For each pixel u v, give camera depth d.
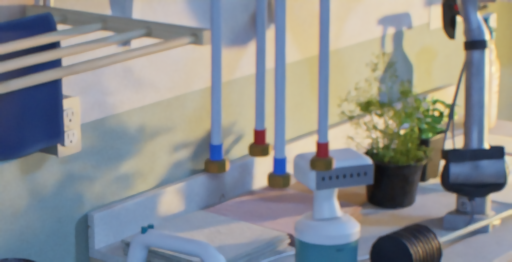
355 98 3.224
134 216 2.722
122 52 2.038
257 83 2.021
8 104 2.262
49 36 2.187
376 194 2.814
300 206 2.777
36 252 2.594
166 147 2.789
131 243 2.412
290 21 2.985
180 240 2.333
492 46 3.294
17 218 2.540
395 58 3.307
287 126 3.061
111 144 2.673
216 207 2.793
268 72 2.970
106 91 2.631
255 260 2.550
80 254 2.680
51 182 2.581
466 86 2.658
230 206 2.795
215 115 1.964
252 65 2.926
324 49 1.922
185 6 2.735
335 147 3.158
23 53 2.261
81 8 2.536
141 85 2.696
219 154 1.982
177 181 2.813
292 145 3.039
